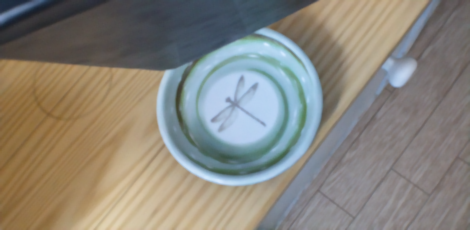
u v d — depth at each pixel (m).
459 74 1.080
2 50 0.053
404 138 1.057
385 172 1.042
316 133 0.236
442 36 1.111
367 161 1.054
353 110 0.691
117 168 0.268
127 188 0.264
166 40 0.082
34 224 0.266
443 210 1.004
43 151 0.278
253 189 0.255
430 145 1.045
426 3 0.274
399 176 1.036
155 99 0.277
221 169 0.244
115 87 0.283
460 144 1.037
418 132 1.057
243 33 0.113
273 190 0.253
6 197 0.273
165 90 0.253
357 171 1.051
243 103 0.260
